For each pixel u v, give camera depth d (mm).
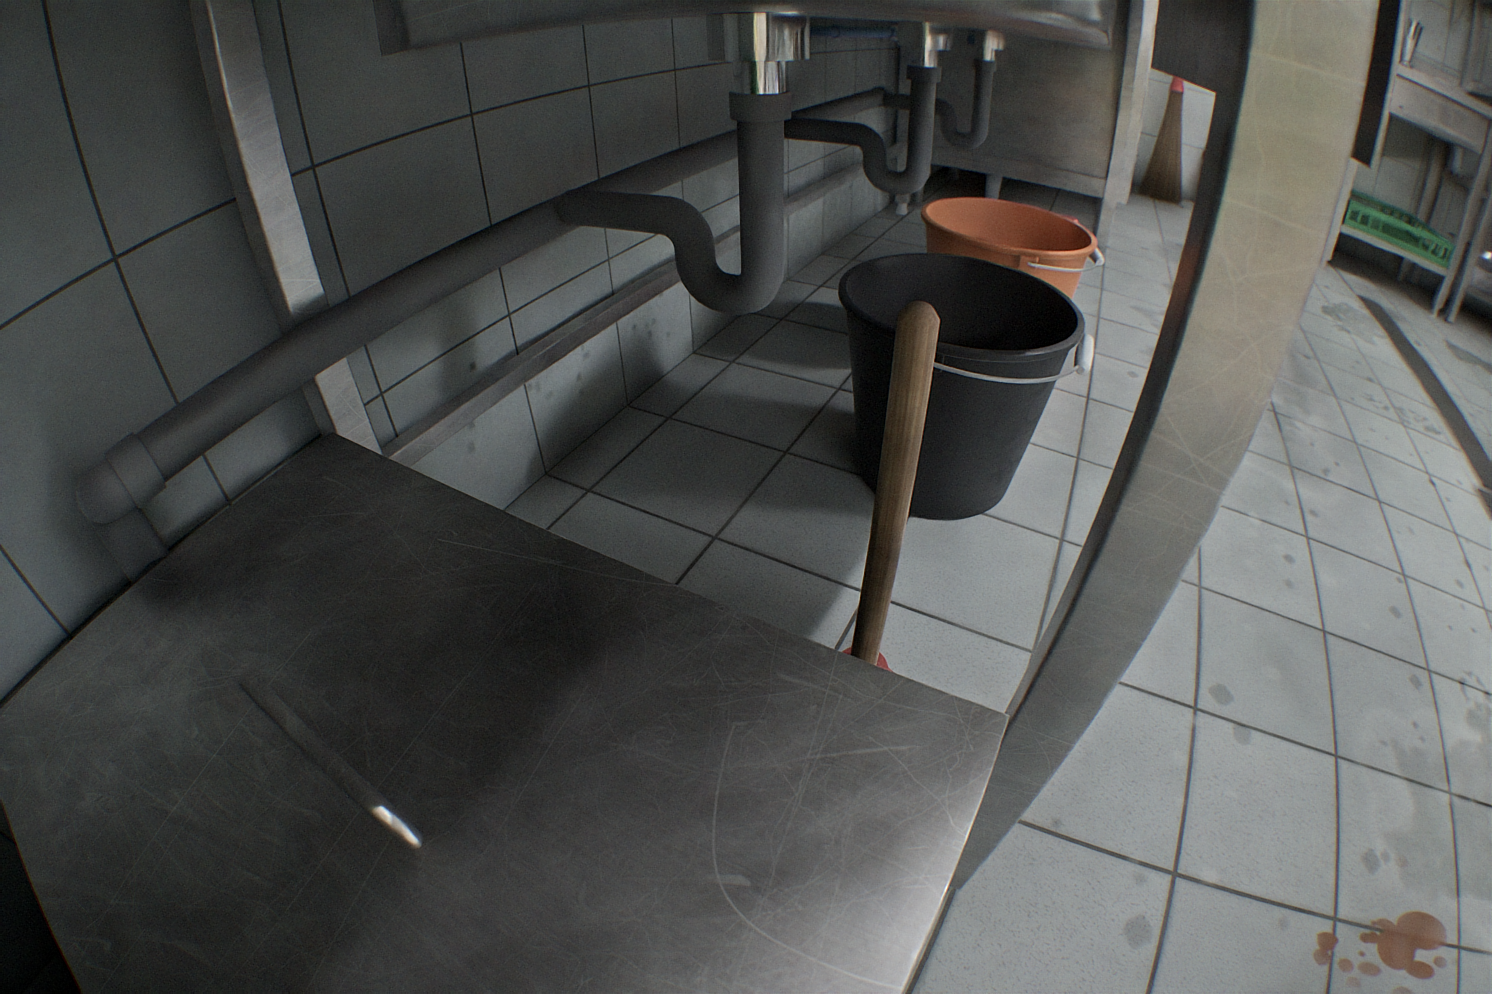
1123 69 1281
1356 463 895
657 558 807
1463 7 1012
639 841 244
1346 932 366
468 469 806
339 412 531
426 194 614
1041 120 1528
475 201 674
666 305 1078
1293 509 814
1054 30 258
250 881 218
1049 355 643
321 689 299
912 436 377
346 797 254
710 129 1011
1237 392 169
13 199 270
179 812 238
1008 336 859
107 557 421
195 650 315
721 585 770
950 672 660
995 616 712
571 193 617
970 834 395
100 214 338
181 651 314
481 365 770
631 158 874
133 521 381
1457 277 1523
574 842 244
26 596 354
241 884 216
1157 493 204
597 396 996
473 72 597
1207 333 165
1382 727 518
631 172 714
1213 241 150
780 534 831
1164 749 560
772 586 766
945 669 664
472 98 612
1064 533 809
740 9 308
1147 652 654
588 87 749
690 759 273
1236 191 138
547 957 207
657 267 1020
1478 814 394
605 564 364
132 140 337
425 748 276
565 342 784
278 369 424
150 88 331
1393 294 1676
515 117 673
